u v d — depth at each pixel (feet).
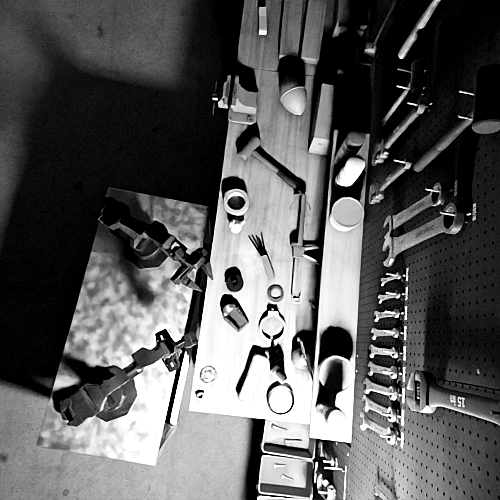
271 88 7.006
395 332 3.921
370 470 4.333
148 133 9.982
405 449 3.585
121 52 10.351
